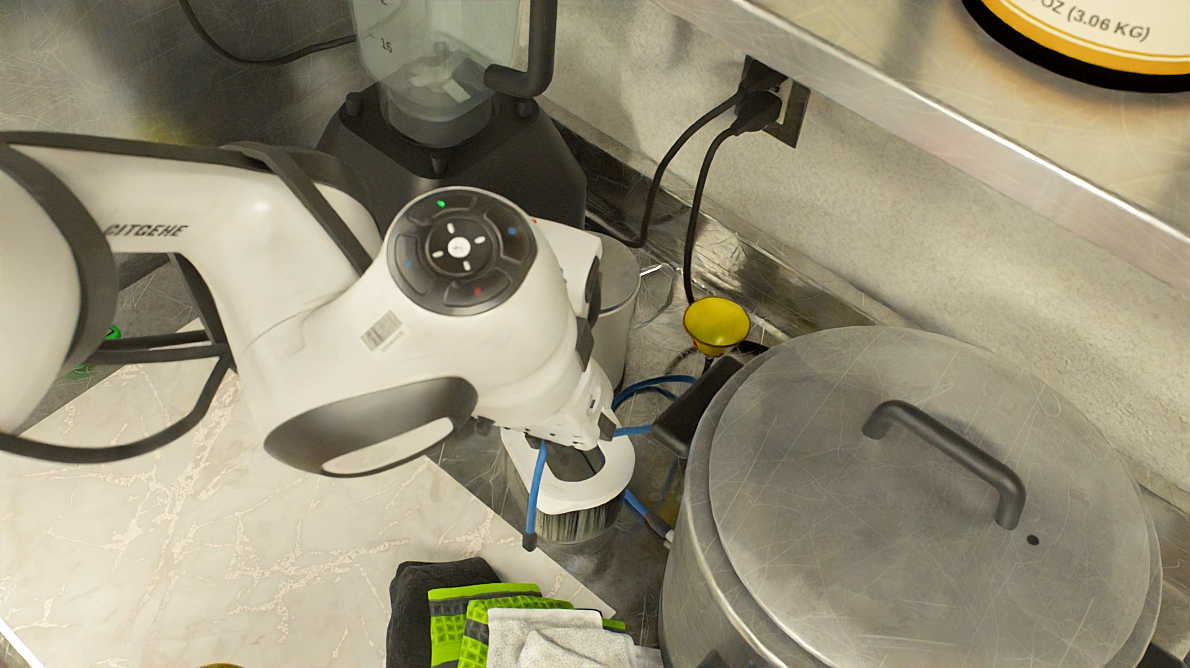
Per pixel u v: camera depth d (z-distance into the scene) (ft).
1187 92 1.913
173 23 3.445
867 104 1.944
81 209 1.549
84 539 3.214
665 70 3.688
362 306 1.869
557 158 3.582
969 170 1.881
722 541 2.496
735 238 3.751
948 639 2.329
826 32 1.955
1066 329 3.206
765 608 2.399
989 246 3.224
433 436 2.038
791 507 2.496
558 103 4.139
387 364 1.883
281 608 3.121
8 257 1.390
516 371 2.019
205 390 2.037
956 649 2.320
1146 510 2.662
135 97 3.485
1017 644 2.335
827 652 2.337
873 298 3.634
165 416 3.492
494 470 3.452
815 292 3.642
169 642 3.040
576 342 2.218
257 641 3.057
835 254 3.638
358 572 3.204
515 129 3.444
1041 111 1.855
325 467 1.999
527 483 3.110
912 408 2.482
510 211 1.891
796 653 2.381
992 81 1.898
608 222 4.136
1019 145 1.801
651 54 3.690
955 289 3.392
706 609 2.582
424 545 3.270
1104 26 1.832
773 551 2.445
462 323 1.816
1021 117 1.842
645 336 3.823
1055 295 3.168
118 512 3.275
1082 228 1.801
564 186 3.649
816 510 2.485
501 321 1.847
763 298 3.823
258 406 1.955
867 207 3.443
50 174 1.552
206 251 2.030
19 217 1.453
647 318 3.874
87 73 3.309
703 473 2.649
